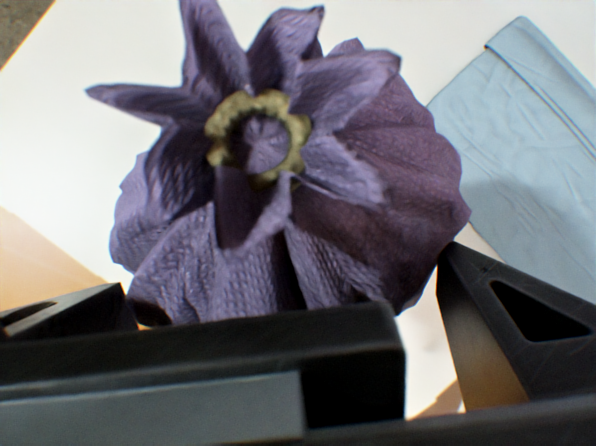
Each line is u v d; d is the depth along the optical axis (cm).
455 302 10.0
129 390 5.1
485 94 32.0
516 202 31.8
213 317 7.8
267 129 6.8
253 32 32.9
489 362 8.3
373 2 33.3
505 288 9.2
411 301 13.1
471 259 10.0
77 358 5.2
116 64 32.5
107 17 32.5
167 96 6.2
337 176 5.9
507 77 32.1
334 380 5.1
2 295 31.8
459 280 9.5
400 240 8.5
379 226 8.0
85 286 32.0
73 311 8.6
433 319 32.9
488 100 32.0
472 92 32.0
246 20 32.9
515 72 32.1
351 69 5.9
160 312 9.0
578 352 7.4
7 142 32.0
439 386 32.8
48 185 32.1
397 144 7.8
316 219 7.3
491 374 8.3
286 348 5.0
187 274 7.8
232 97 6.6
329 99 6.3
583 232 32.0
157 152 5.8
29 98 32.2
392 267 8.6
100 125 32.3
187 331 5.4
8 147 32.0
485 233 31.8
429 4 33.4
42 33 32.3
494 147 31.9
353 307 5.4
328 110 6.5
